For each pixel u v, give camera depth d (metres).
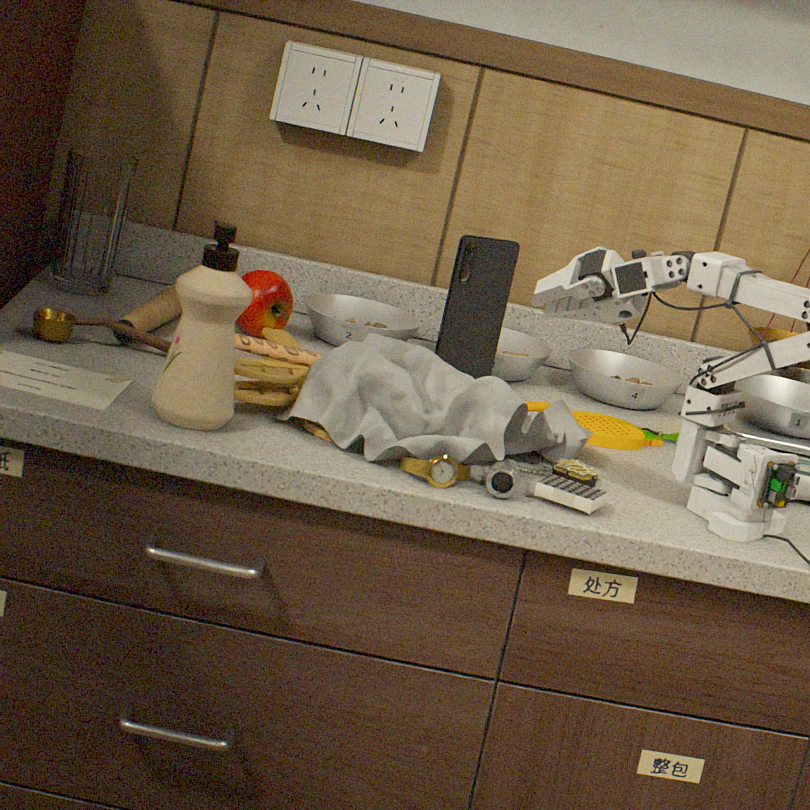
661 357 2.171
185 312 1.587
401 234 2.107
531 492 1.687
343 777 1.670
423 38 2.053
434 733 1.673
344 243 2.099
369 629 1.639
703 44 2.111
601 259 1.762
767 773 1.733
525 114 2.095
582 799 1.711
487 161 2.102
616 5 2.084
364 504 1.595
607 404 2.058
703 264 1.719
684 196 2.147
